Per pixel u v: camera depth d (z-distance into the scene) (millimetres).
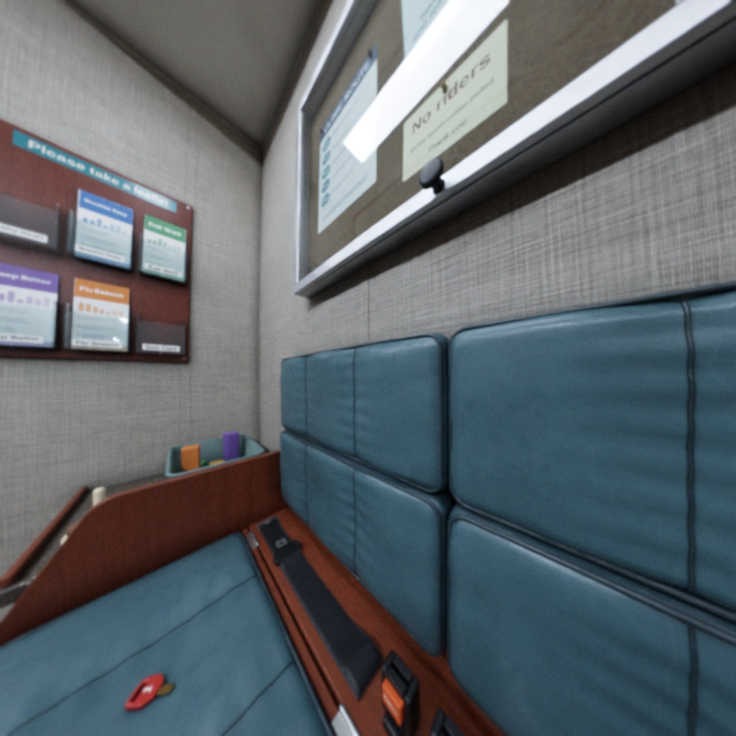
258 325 886
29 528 466
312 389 433
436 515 230
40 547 340
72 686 223
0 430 443
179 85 681
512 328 179
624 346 131
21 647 251
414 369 251
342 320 441
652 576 123
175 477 417
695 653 110
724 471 107
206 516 442
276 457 566
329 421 385
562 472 151
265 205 849
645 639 120
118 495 349
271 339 762
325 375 389
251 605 310
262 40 595
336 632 284
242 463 501
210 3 528
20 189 457
